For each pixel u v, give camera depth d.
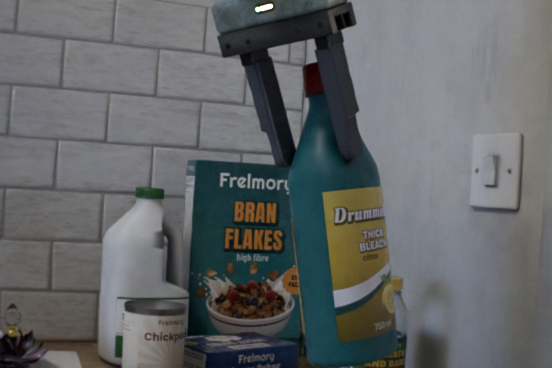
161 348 0.980
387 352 0.740
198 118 1.376
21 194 1.263
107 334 1.159
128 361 0.987
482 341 0.979
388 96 1.204
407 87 1.159
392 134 1.189
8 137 1.254
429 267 1.088
